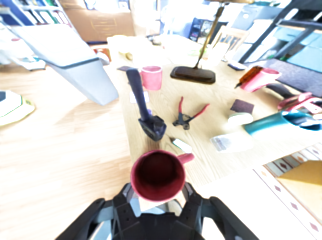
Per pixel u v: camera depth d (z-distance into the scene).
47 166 0.784
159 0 2.265
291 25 0.468
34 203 0.643
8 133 0.949
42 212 0.618
